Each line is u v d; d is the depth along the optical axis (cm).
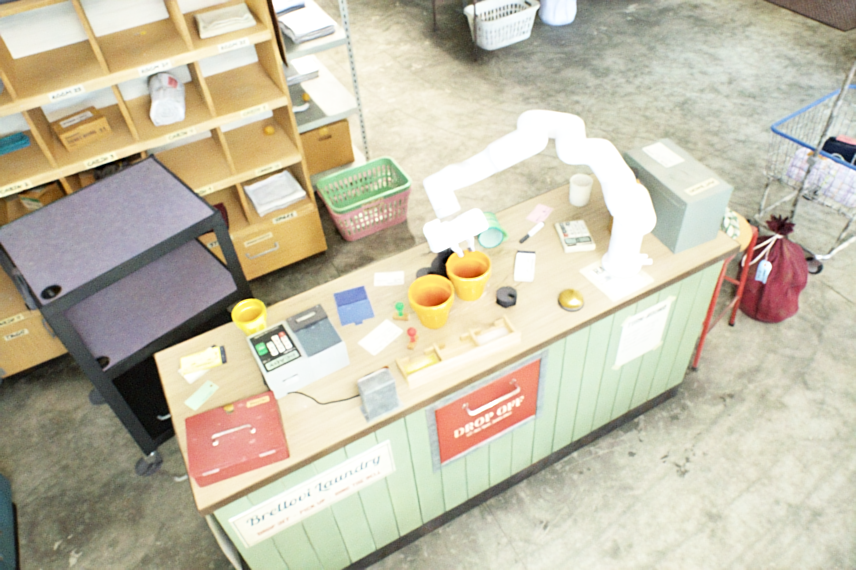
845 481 251.5
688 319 241.7
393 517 226.6
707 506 248.9
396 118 469.6
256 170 308.6
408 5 613.8
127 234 228.8
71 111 294.4
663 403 282.7
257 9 276.6
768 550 235.6
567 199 243.5
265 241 335.8
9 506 254.8
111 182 253.2
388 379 175.1
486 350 190.6
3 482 258.3
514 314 204.9
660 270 213.4
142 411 278.5
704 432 271.2
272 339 194.1
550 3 545.2
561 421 243.8
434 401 187.3
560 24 557.3
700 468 260.0
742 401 280.2
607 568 235.7
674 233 213.3
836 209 304.9
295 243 346.1
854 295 317.3
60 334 212.9
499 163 187.2
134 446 289.1
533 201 244.3
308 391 190.1
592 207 239.0
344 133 401.0
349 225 365.2
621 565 236.0
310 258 366.9
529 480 262.3
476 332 198.1
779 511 245.3
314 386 191.2
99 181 253.9
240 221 330.8
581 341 212.9
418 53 540.7
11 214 298.2
